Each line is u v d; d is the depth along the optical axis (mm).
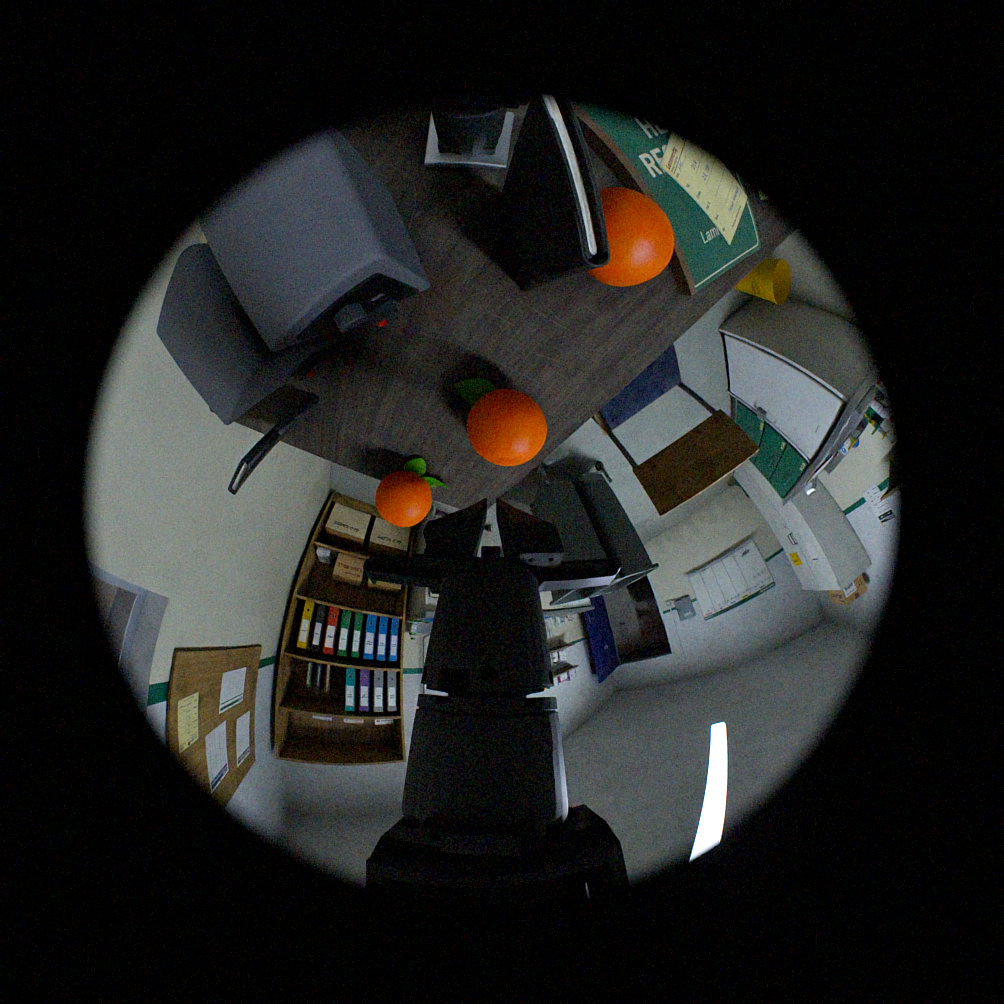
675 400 927
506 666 51
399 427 277
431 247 100
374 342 174
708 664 1308
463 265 121
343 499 1391
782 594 784
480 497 428
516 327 183
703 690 999
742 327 336
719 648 1292
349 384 208
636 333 174
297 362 114
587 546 930
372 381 213
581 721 1562
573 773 684
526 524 114
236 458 262
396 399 241
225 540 260
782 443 439
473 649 56
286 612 753
